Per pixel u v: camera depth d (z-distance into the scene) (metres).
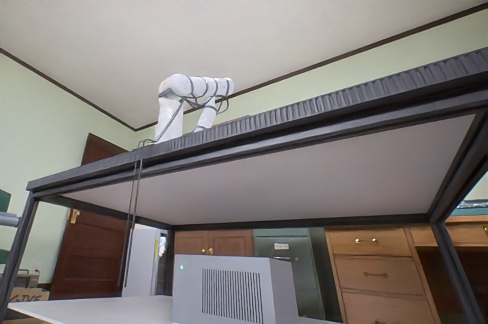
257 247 1.819
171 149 0.760
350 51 2.636
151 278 2.927
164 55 2.890
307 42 2.599
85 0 2.342
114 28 2.602
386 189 0.981
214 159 0.708
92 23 2.564
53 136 3.218
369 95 0.485
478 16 2.111
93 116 3.805
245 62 2.904
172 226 2.156
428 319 1.219
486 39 2.021
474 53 0.412
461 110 0.446
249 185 1.051
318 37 2.536
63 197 1.446
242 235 2.178
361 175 0.869
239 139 0.653
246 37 2.594
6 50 2.980
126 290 3.009
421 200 1.075
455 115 0.454
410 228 1.379
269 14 2.347
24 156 2.880
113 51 2.886
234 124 0.650
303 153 0.746
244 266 0.925
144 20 2.493
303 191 1.075
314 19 2.362
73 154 3.387
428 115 0.460
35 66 3.198
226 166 0.879
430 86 0.433
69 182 1.129
